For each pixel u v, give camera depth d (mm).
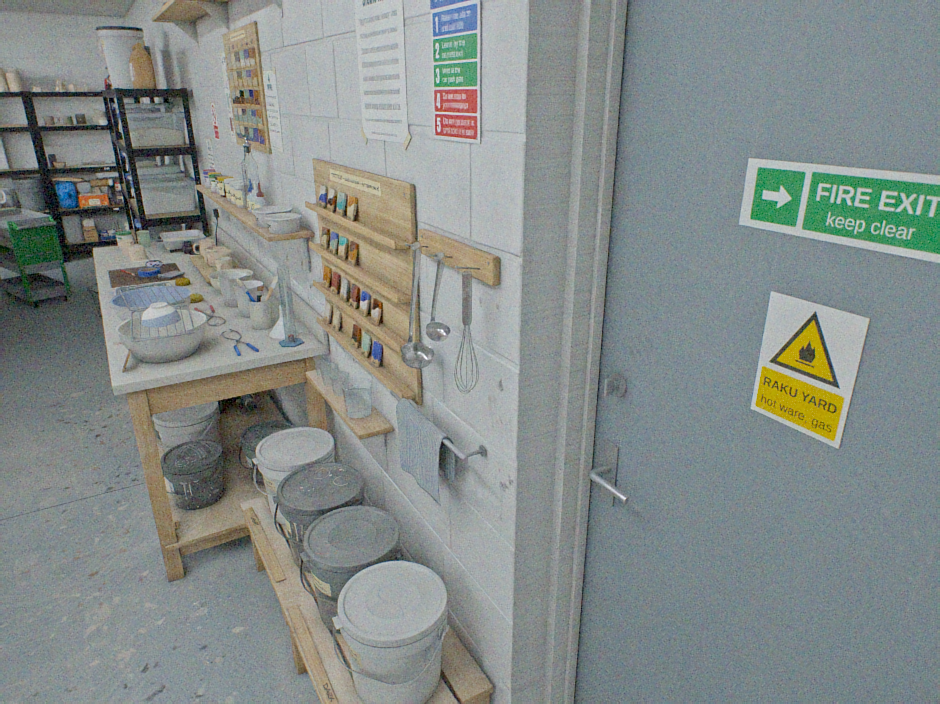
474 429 1543
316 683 1711
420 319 1690
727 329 1066
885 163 807
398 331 1794
